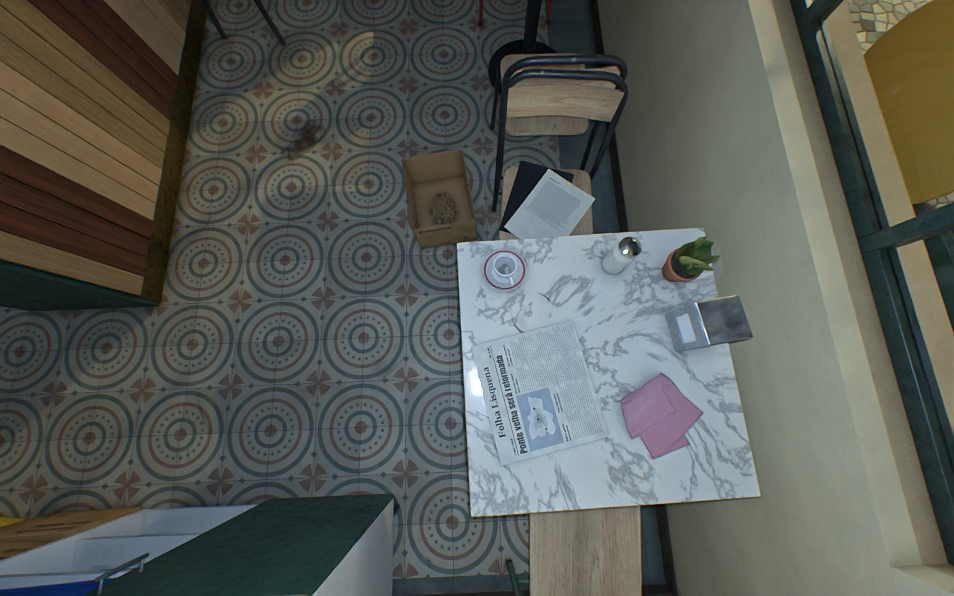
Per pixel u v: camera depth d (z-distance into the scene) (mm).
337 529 1097
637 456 890
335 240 1807
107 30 1523
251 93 1997
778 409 886
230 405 1635
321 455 1588
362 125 1951
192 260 1786
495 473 883
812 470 800
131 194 1600
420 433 1607
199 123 1956
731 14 993
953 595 563
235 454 1590
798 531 842
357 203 1851
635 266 997
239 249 1798
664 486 875
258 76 2022
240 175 1887
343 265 1779
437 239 1719
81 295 1508
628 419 888
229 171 1893
